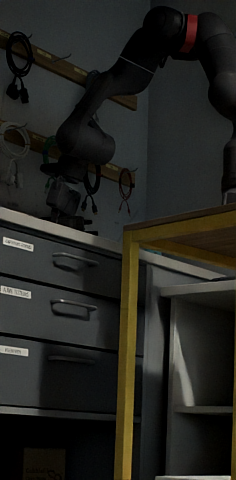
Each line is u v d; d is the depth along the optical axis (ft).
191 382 9.153
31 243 7.726
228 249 7.605
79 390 8.100
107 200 11.166
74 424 9.335
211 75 7.318
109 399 8.412
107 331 8.438
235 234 7.043
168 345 9.164
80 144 8.098
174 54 7.903
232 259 7.890
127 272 7.054
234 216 6.291
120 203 11.360
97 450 9.087
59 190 8.317
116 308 8.556
